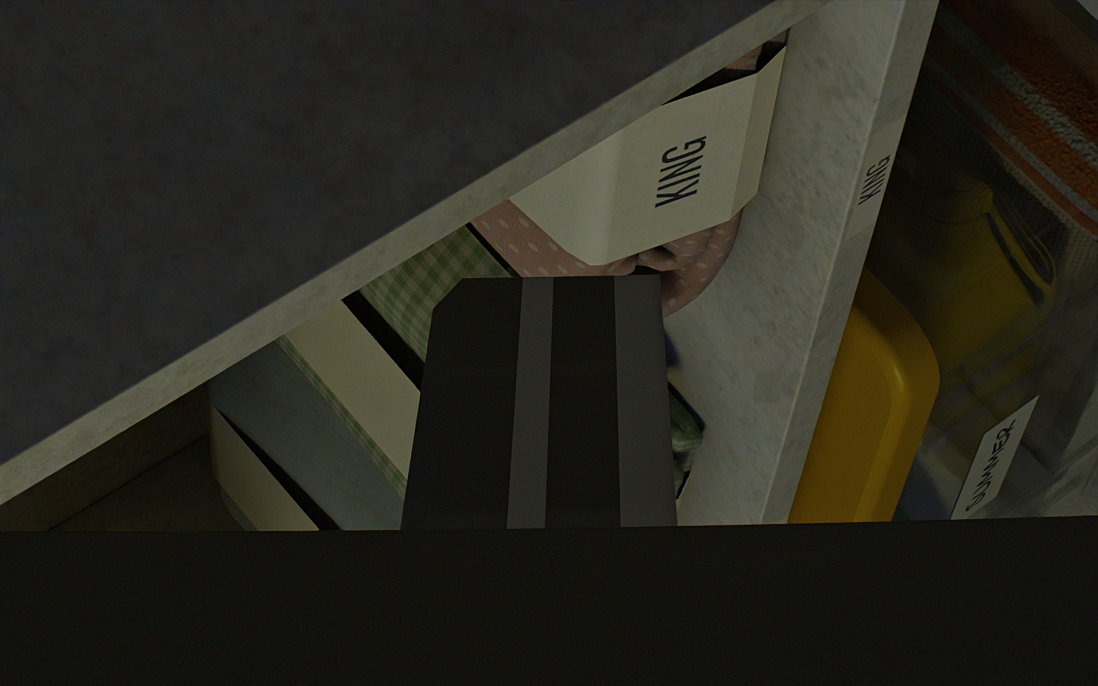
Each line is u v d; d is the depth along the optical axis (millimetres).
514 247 954
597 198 896
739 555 122
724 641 116
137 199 692
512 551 123
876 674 113
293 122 708
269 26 725
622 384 168
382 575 122
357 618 119
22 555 125
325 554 124
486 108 712
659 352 173
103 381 662
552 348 175
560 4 733
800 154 918
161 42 721
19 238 684
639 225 917
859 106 872
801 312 972
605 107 717
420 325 1099
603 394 167
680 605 119
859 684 113
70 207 690
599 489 154
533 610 119
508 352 174
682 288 987
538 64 721
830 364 1006
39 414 656
